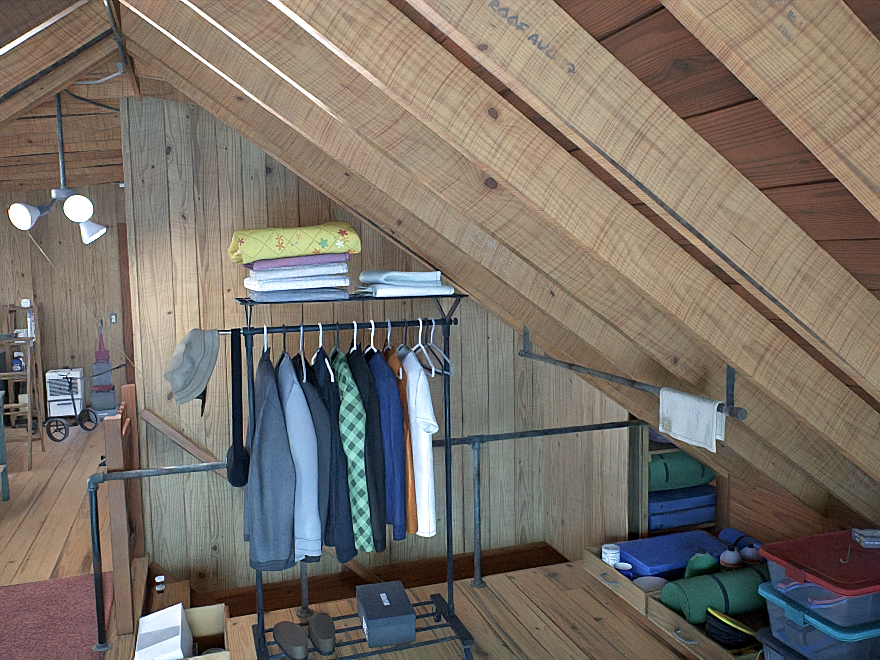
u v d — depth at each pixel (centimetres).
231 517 440.0
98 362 783.5
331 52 215.0
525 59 134.7
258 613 292.2
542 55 135.6
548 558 511.3
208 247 422.8
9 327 787.8
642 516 413.4
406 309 463.5
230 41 249.8
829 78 98.8
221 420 433.3
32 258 789.1
